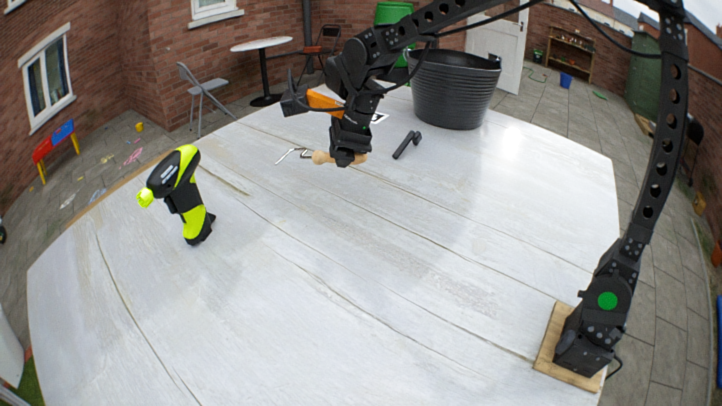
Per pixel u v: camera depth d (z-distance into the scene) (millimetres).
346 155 548
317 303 472
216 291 479
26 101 1676
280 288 493
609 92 5202
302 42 3818
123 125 3262
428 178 743
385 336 426
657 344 839
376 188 711
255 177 753
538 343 392
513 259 535
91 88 3015
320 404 340
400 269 527
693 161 2109
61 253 496
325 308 465
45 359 235
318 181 734
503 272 512
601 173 794
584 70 5357
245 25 2960
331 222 622
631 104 4266
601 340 293
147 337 383
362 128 540
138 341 372
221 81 2547
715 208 1347
